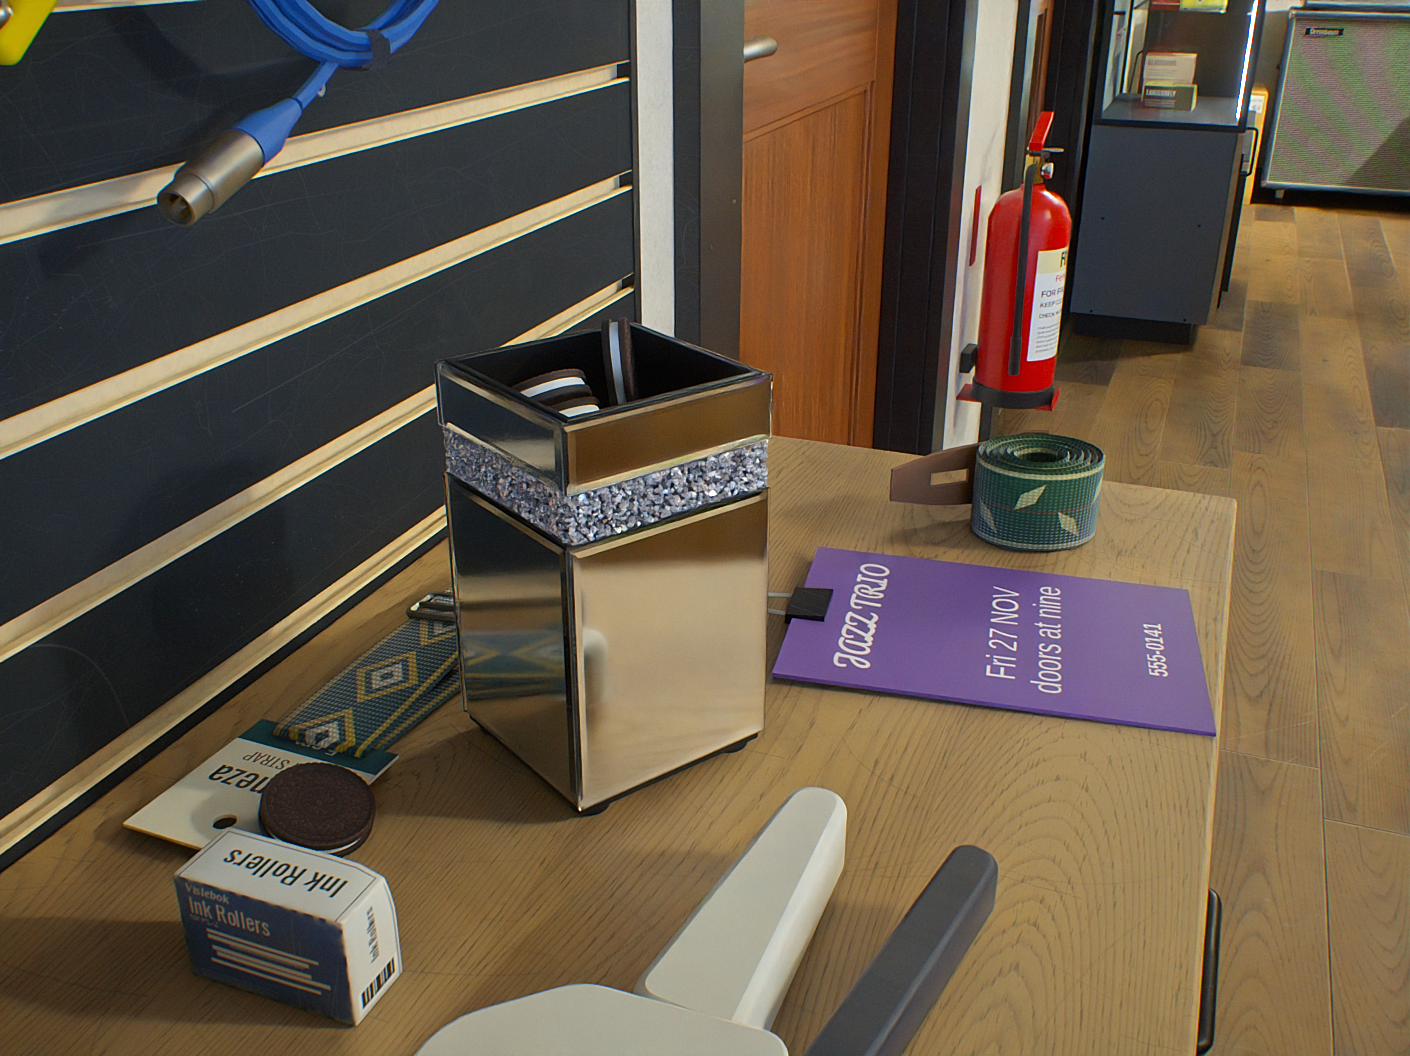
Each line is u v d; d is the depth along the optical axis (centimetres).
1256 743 205.4
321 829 53.7
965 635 70.1
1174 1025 46.2
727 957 44.0
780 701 65.0
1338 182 565.8
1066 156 363.4
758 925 45.4
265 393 64.5
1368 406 345.1
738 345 126.6
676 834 55.7
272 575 67.2
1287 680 222.2
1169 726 62.7
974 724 63.3
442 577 76.9
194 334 59.4
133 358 56.3
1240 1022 153.9
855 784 58.9
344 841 53.5
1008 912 51.4
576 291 94.1
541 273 88.9
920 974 44.1
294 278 65.3
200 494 61.4
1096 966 48.8
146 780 59.0
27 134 49.7
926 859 54.3
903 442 228.7
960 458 83.4
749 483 55.6
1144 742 61.9
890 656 68.0
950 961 46.1
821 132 178.9
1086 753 61.1
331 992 45.6
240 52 59.4
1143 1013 46.7
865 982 43.7
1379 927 168.3
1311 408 343.5
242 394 63.0
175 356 60.5
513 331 86.5
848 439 217.7
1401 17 534.2
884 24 195.8
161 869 53.5
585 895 52.2
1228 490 294.8
